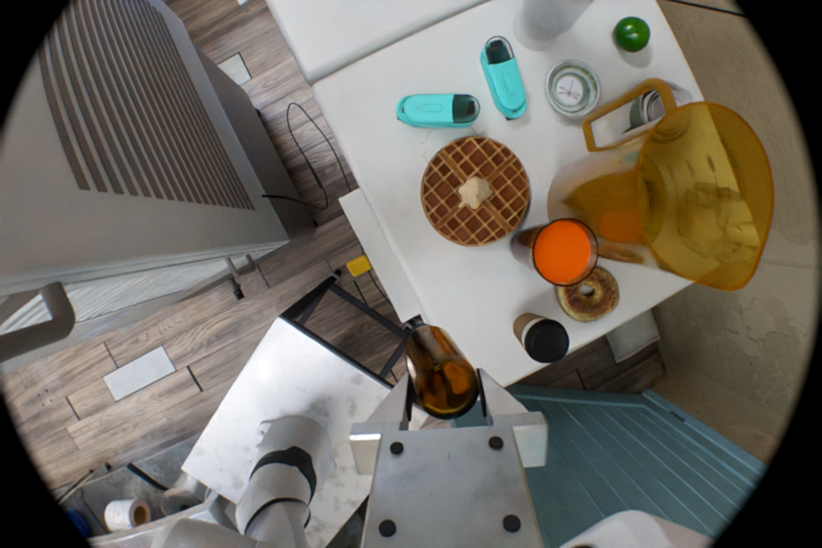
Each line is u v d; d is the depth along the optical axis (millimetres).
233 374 1503
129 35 506
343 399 748
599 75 588
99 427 1510
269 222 790
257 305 1480
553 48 582
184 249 423
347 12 569
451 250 607
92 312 461
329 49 574
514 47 581
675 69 590
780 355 863
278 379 741
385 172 593
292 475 592
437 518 121
